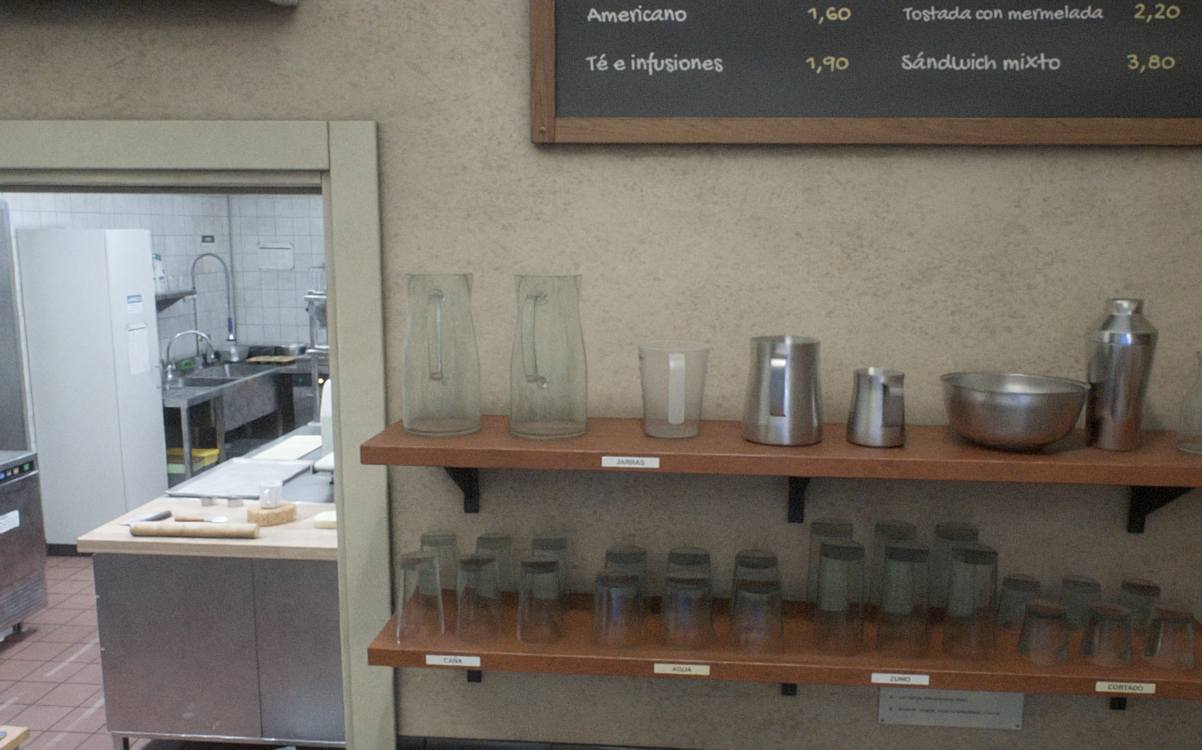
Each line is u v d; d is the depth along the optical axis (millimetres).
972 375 1325
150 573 3443
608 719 1497
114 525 3570
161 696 3521
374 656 1268
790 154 1338
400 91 1362
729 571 1444
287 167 1376
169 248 7208
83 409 5734
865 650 1272
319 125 1363
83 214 6193
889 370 1274
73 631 4817
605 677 1486
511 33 1338
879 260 1353
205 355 7734
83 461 5789
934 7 1282
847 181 1338
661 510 1436
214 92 1381
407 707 1518
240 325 8264
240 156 1378
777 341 1312
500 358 1415
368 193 1374
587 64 1326
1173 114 1283
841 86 1307
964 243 1341
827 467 1183
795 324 1376
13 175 1421
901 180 1333
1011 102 1295
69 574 5600
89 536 3441
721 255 1367
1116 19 1269
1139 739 1441
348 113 1372
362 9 1347
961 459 1173
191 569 3429
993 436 1198
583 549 1454
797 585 1440
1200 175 1304
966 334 1361
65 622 4924
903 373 1250
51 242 5579
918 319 1362
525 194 1373
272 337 8262
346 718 1528
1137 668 1227
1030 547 1405
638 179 1358
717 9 1302
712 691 1477
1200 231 1316
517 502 1450
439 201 1383
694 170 1351
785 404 1226
